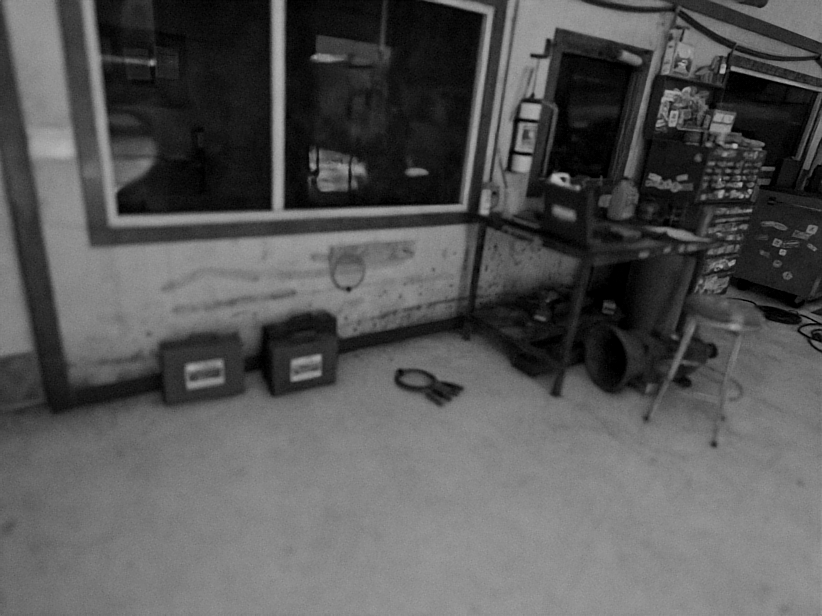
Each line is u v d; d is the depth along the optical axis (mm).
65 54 1966
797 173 4853
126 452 2211
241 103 5762
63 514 1874
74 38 1964
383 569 1785
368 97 4686
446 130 3866
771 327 4430
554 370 3285
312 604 1639
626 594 1785
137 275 2410
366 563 1802
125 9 4891
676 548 2001
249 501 2018
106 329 2418
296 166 6205
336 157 5345
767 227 5018
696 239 3181
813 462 2625
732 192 4141
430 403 2799
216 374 2604
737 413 3012
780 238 4941
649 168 4117
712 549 2014
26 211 2072
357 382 2931
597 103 4887
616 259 2709
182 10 5146
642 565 1909
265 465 2218
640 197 4200
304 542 1860
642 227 3383
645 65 3728
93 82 2069
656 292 3716
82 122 2075
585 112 5006
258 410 2588
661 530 2083
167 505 1960
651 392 3110
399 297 3352
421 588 1730
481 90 3146
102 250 2291
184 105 5427
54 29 1937
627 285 3932
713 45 4284
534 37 3213
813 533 2149
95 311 2364
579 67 4992
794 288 4903
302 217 2784
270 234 2684
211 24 5329
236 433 2401
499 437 2569
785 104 7445
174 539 1819
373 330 3329
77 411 2442
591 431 2695
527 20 3137
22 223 2083
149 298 2477
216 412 2539
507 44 3118
